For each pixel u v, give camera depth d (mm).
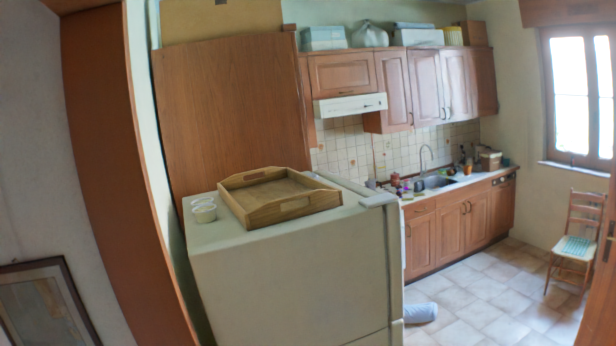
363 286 981
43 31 508
